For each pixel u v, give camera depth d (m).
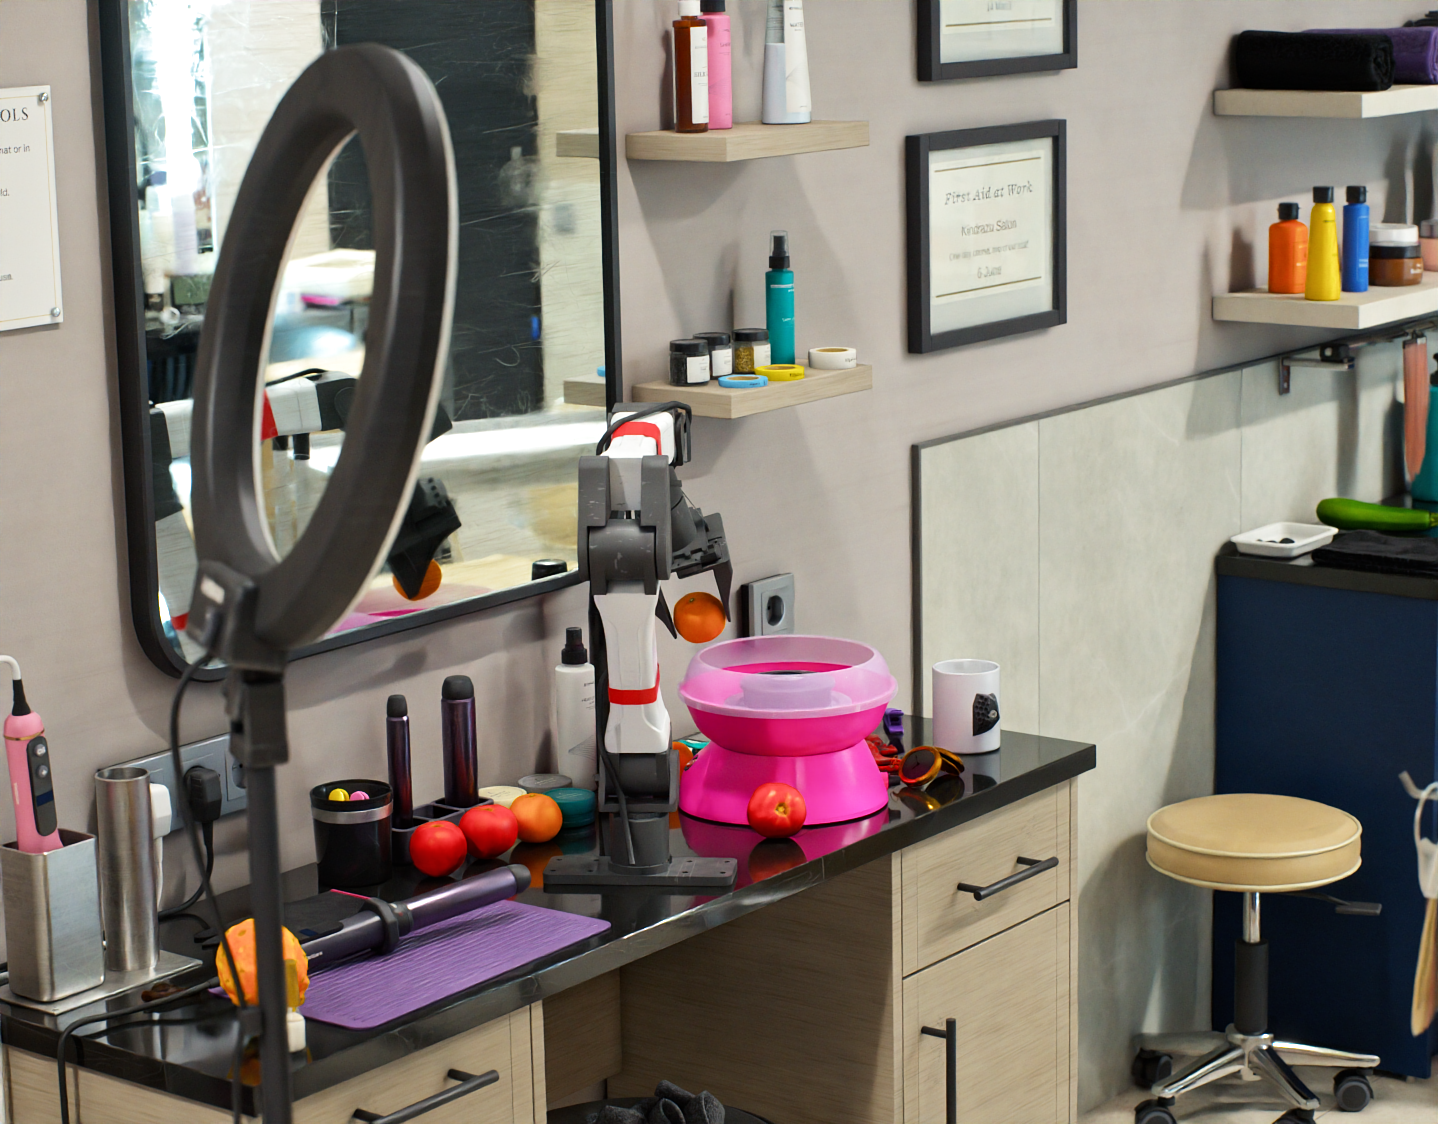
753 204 4.023
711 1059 3.835
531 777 3.708
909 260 4.299
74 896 3.046
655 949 3.258
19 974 3.051
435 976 3.094
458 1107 3.071
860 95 4.181
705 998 3.825
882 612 4.343
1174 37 4.804
